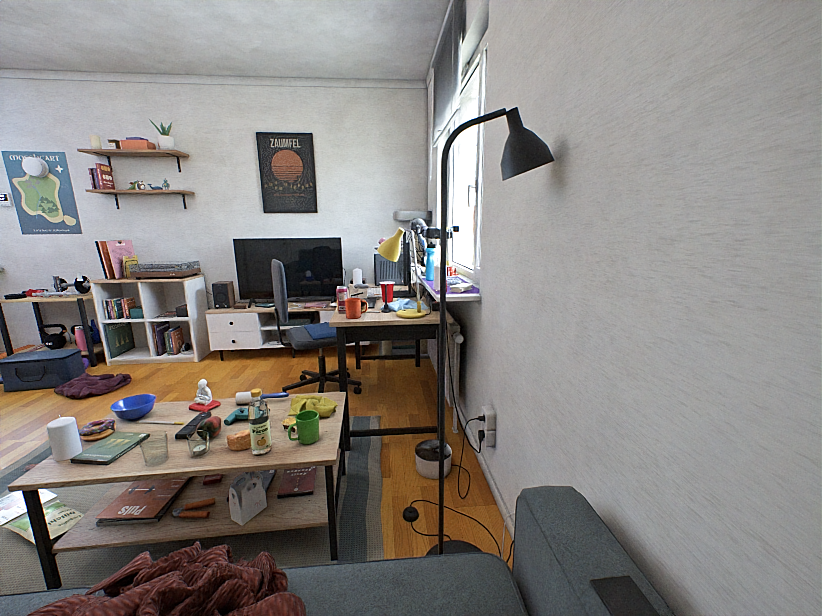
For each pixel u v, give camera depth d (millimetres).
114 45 2695
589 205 861
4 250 3408
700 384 578
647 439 696
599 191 821
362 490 1694
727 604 548
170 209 3437
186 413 1565
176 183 3393
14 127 3205
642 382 704
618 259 763
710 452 565
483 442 1836
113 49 2754
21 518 1511
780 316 462
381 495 1660
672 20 615
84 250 3459
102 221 3416
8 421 2390
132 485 1501
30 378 2830
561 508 776
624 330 751
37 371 2832
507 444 1480
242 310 3283
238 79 3238
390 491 1695
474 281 2269
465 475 1797
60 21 2397
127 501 1414
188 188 3410
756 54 484
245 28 2468
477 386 1918
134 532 1298
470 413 2091
